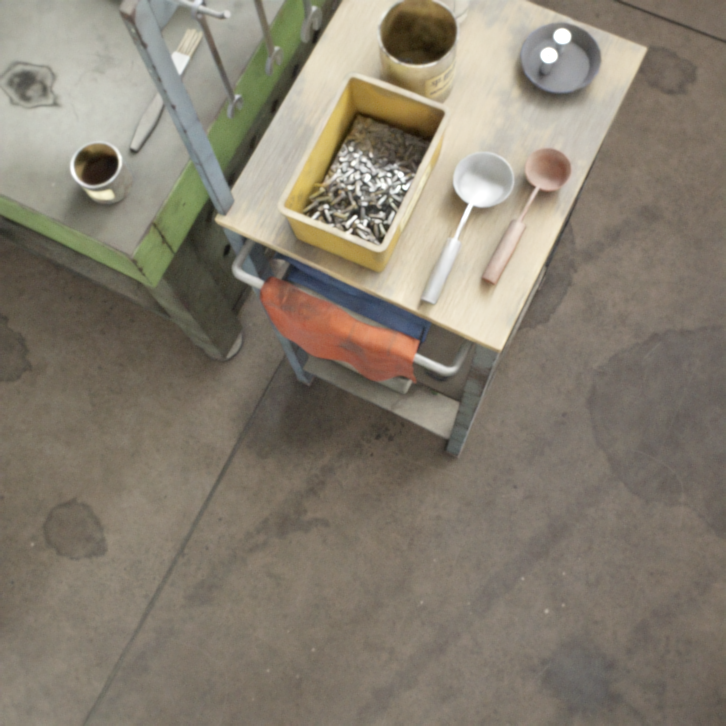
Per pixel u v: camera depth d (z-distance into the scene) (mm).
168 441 1818
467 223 1030
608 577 1703
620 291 1854
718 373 1798
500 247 995
